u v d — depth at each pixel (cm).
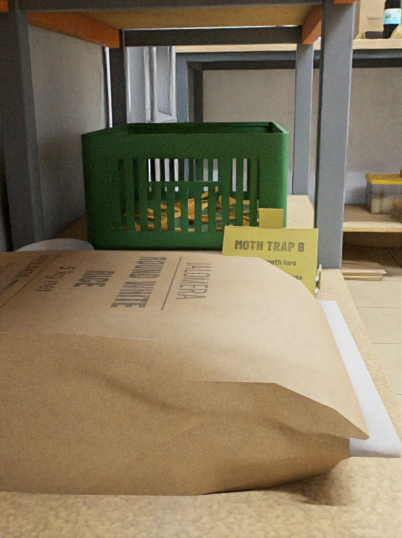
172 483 35.8
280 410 34.3
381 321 203.7
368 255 273.9
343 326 49.5
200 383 33.7
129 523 33.7
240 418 34.7
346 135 77.5
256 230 73.4
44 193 102.1
